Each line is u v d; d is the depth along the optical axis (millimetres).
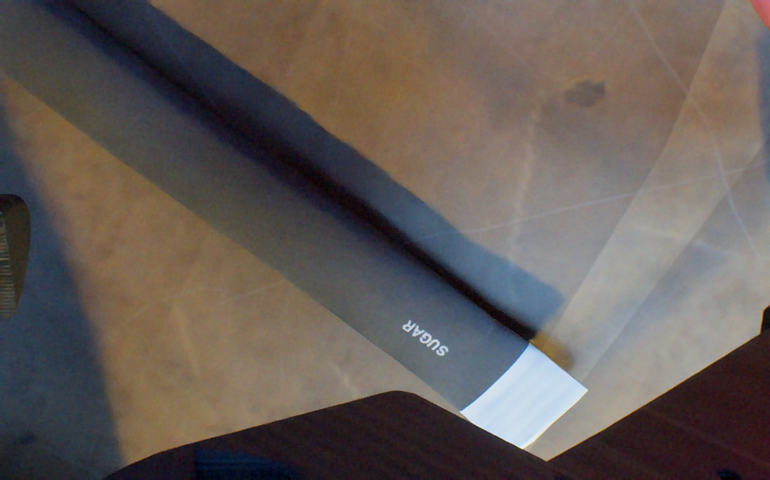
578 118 158
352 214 159
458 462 74
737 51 155
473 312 163
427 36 154
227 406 174
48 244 164
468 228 164
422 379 166
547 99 157
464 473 73
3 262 137
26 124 158
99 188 161
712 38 155
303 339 170
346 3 153
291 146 159
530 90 157
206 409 174
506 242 165
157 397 173
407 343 163
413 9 153
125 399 173
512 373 165
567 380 166
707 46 155
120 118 151
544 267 166
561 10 153
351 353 171
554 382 166
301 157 160
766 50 155
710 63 156
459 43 155
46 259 165
